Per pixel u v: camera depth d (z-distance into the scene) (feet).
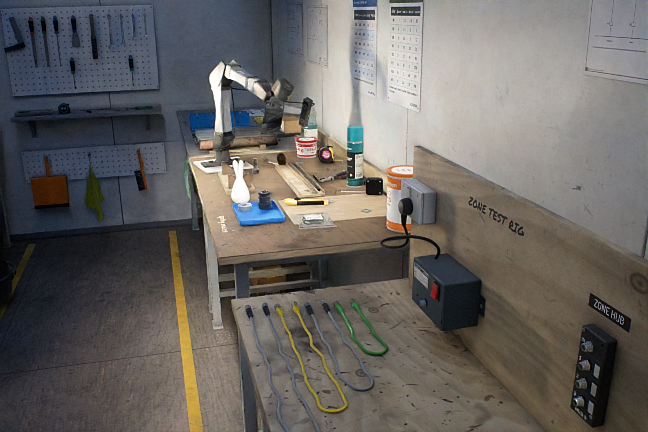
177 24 13.867
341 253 6.323
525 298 3.447
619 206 3.882
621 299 2.690
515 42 4.841
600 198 4.051
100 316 10.744
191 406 8.270
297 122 11.580
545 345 3.293
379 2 7.610
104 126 14.117
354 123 9.032
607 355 2.737
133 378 8.911
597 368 2.780
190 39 14.039
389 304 4.849
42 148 13.901
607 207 3.992
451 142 6.086
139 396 8.488
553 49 4.383
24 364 9.251
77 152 14.066
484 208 3.806
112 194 14.628
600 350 2.754
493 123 5.285
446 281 3.904
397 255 7.818
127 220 14.909
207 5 13.912
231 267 12.783
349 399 3.665
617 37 3.736
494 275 3.761
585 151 4.155
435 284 3.957
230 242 6.172
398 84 7.240
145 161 14.533
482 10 5.275
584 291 2.936
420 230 4.808
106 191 14.570
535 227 3.292
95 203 14.404
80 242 14.224
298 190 7.804
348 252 6.341
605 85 3.901
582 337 2.872
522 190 4.948
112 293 11.628
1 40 13.014
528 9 4.626
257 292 10.400
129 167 14.477
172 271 12.604
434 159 4.444
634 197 3.746
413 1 6.607
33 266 12.882
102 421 7.954
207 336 10.074
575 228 2.970
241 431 7.772
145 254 13.495
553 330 3.211
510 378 3.677
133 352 9.599
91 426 7.854
